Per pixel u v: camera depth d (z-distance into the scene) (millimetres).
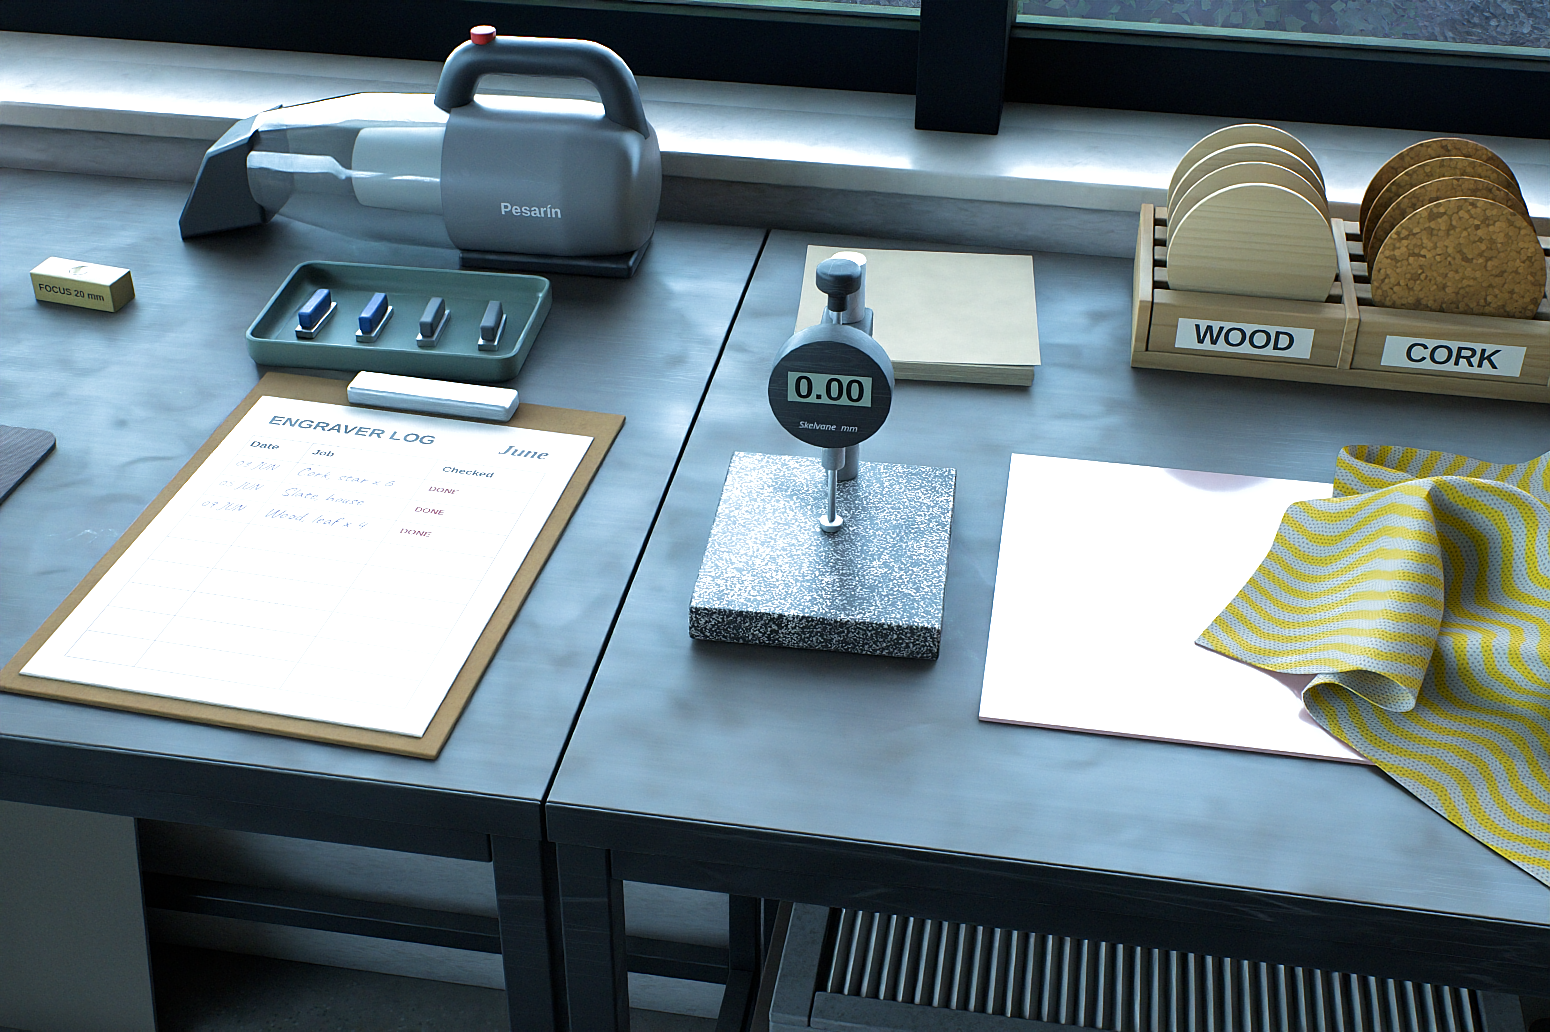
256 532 1023
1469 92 1362
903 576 964
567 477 1070
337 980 1895
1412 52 1376
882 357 917
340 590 980
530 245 1264
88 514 1044
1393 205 1171
